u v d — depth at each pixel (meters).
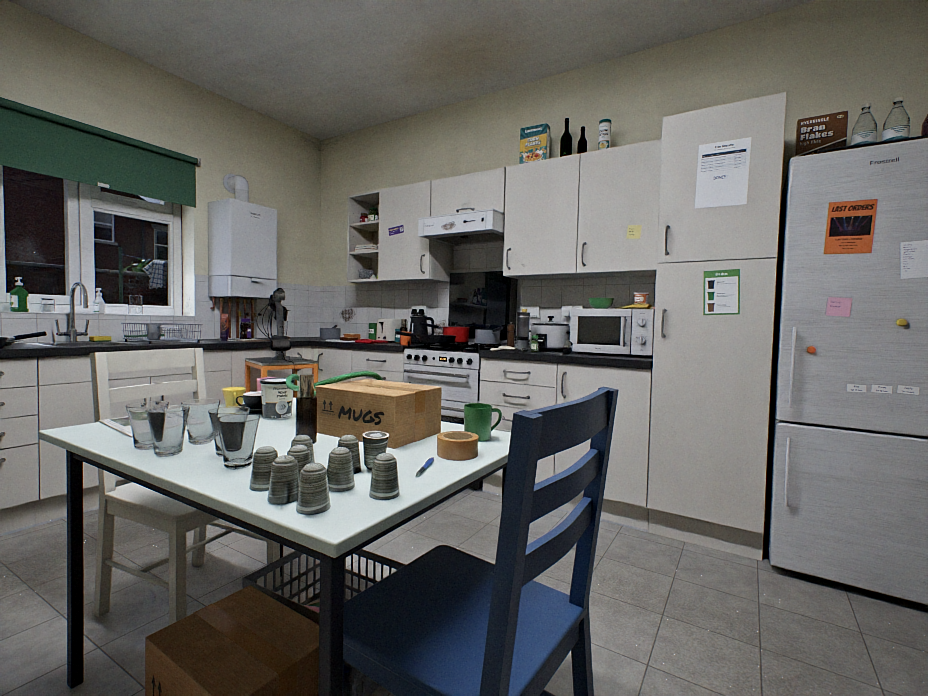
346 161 4.271
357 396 1.269
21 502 2.277
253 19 2.683
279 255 4.102
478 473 1.061
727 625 1.699
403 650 0.889
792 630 1.683
